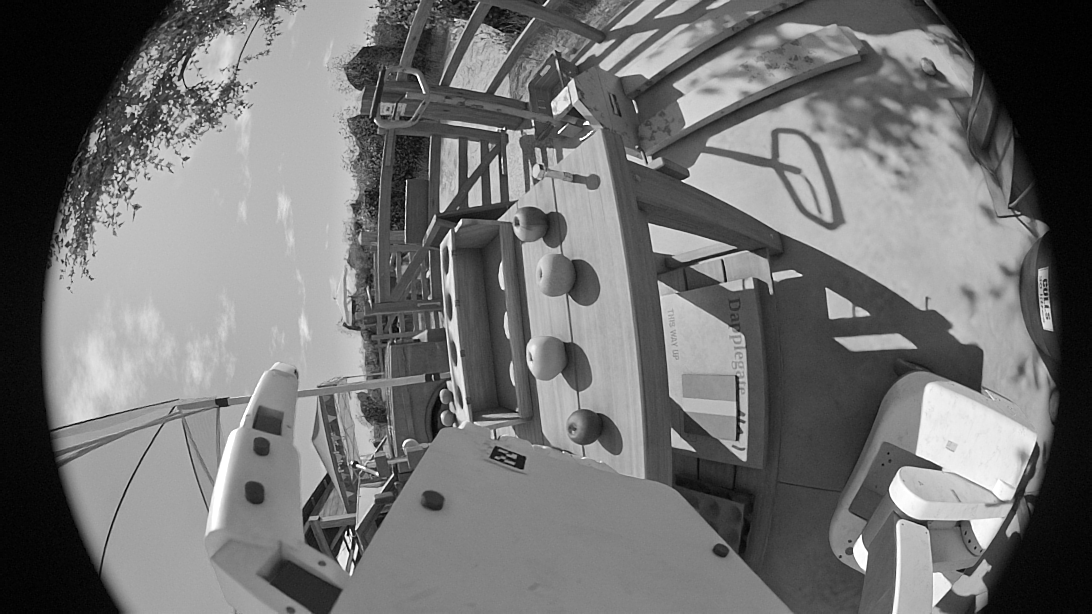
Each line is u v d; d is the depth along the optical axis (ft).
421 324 24.480
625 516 0.222
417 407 8.416
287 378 0.289
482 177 7.479
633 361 1.346
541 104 6.086
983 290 0.774
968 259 0.909
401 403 8.182
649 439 1.340
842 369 2.416
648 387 1.346
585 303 1.594
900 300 1.756
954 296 1.147
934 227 1.234
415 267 6.584
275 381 0.250
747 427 2.845
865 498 1.534
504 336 2.411
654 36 3.542
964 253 0.945
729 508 2.879
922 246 1.421
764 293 2.716
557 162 6.483
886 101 1.199
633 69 3.850
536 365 1.657
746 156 3.027
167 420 1.556
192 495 2.128
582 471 0.290
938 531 0.672
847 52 1.189
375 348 29.865
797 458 2.875
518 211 1.718
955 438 0.732
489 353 2.684
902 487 0.865
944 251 1.182
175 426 2.189
